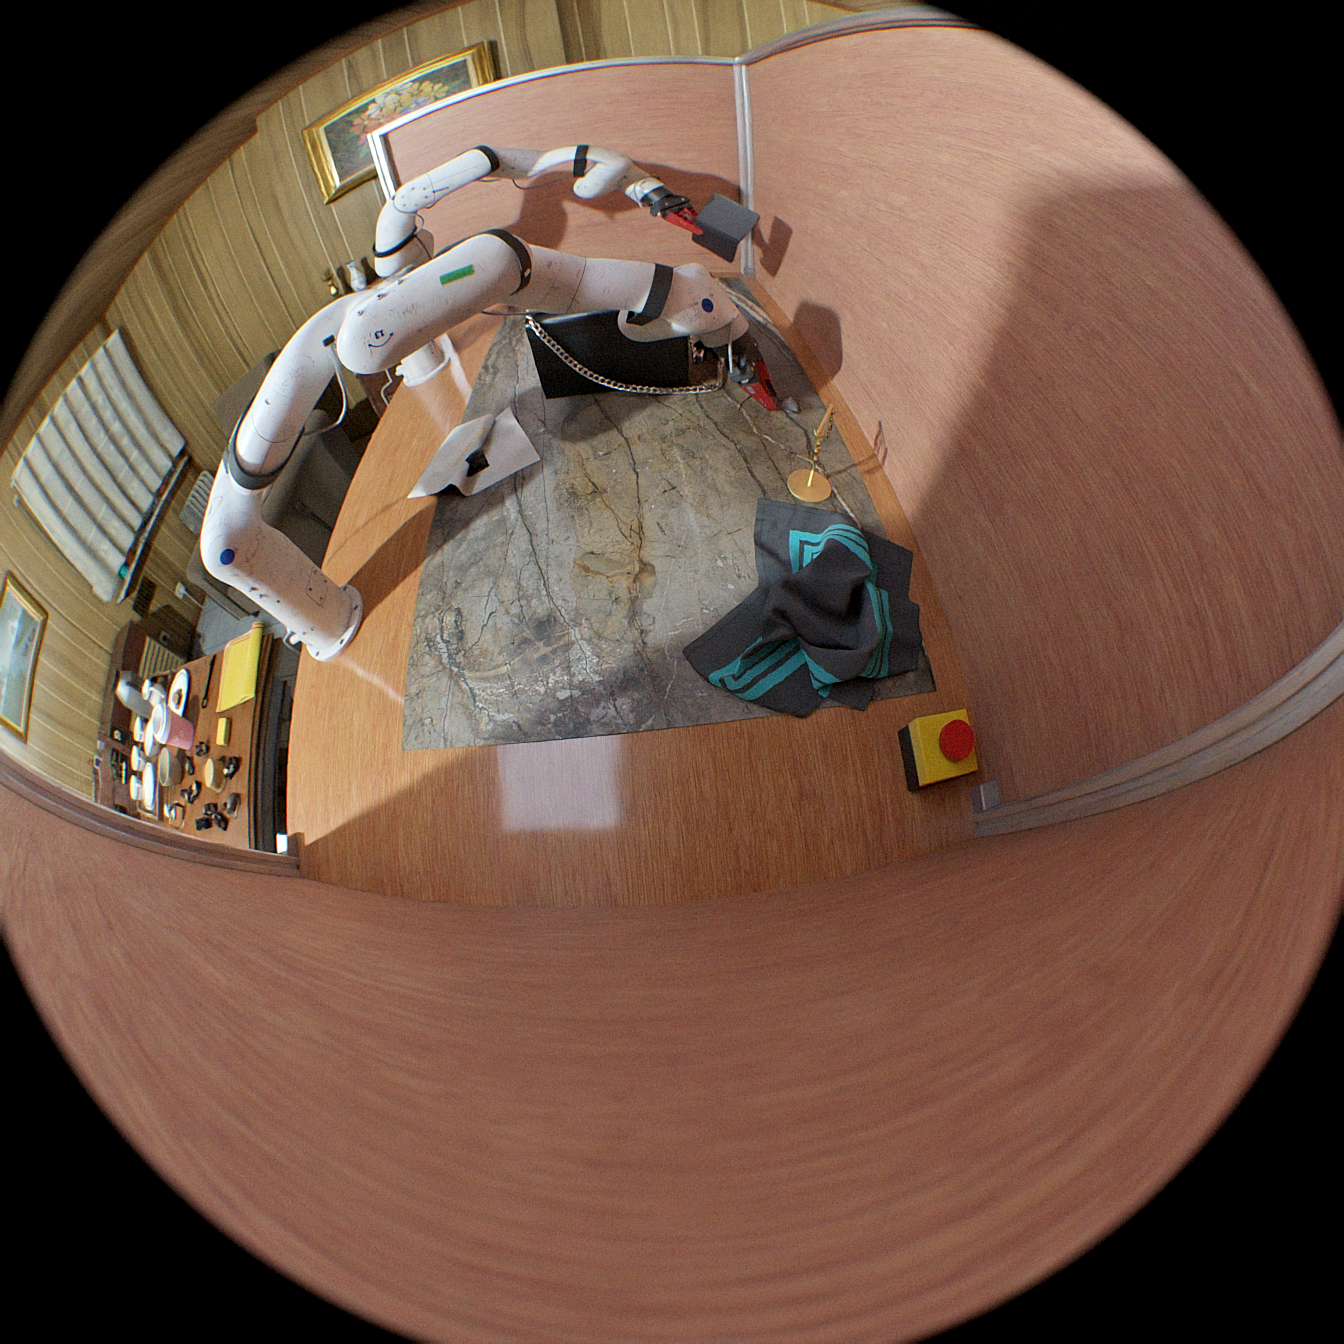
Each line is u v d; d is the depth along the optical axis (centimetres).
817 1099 5.1
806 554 56.4
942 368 37.9
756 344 59.2
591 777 48.9
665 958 19.7
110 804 49.6
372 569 61.6
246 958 8.5
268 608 43.3
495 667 53.8
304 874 45.1
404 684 54.1
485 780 49.3
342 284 95.1
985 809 41.5
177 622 159.8
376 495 67.9
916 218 25.0
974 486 40.2
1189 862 5.1
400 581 60.0
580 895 44.4
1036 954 7.6
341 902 31.1
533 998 13.2
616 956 20.7
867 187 28.3
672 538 58.5
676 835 46.2
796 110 23.1
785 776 47.6
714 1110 5.4
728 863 44.8
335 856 46.2
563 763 49.5
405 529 63.7
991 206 13.2
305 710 53.9
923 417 46.2
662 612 54.9
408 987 12.3
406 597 58.9
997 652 41.9
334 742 51.9
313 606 49.1
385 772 50.1
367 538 64.2
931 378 41.0
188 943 6.3
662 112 36.7
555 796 48.3
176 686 71.3
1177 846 6.9
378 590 59.9
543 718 51.2
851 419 66.4
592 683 52.3
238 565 34.3
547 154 35.5
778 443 64.1
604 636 54.2
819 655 48.1
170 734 56.8
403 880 45.2
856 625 51.9
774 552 56.1
